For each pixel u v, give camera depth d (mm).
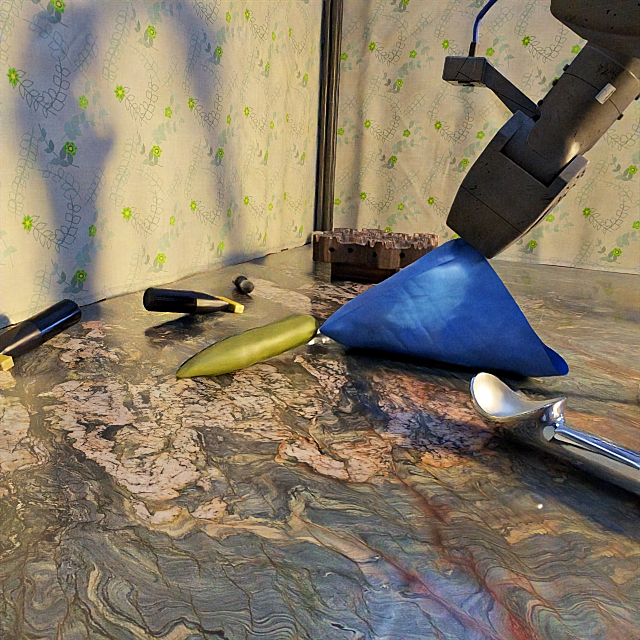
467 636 258
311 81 1243
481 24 1144
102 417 450
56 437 416
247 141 1056
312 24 1202
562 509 355
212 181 972
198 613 264
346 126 1314
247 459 398
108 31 733
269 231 1183
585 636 260
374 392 518
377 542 318
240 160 1044
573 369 597
